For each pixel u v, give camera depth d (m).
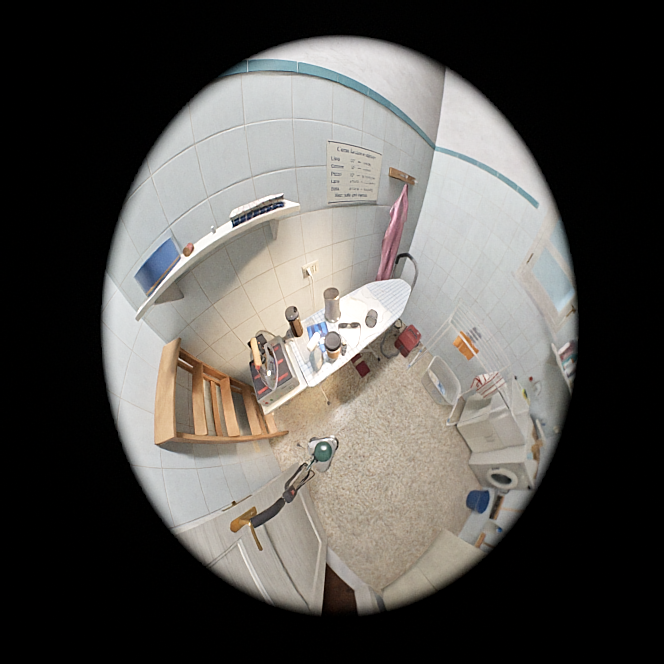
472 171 0.408
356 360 1.644
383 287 1.064
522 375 0.476
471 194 0.532
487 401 0.798
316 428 1.222
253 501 0.287
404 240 1.223
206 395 0.561
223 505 0.221
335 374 1.553
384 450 1.100
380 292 1.027
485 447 0.654
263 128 0.193
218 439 0.391
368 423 1.262
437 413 1.259
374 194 0.677
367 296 0.992
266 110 0.144
